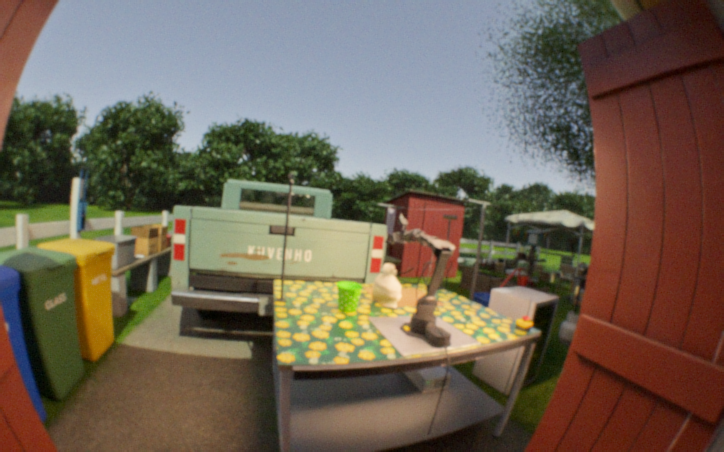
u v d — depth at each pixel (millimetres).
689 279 243
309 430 1135
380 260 2444
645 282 377
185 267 1927
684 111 221
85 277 1270
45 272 801
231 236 2031
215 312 2760
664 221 335
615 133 470
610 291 487
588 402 454
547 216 6309
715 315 146
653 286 350
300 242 2211
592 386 462
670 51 188
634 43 307
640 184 404
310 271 2259
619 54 367
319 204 4422
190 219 1917
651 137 348
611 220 506
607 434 341
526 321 1252
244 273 2146
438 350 1019
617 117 452
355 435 1133
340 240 2315
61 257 982
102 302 1516
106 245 1579
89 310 1306
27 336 639
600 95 490
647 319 350
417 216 6637
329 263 2304
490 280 5125
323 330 1159
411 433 1160
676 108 244
